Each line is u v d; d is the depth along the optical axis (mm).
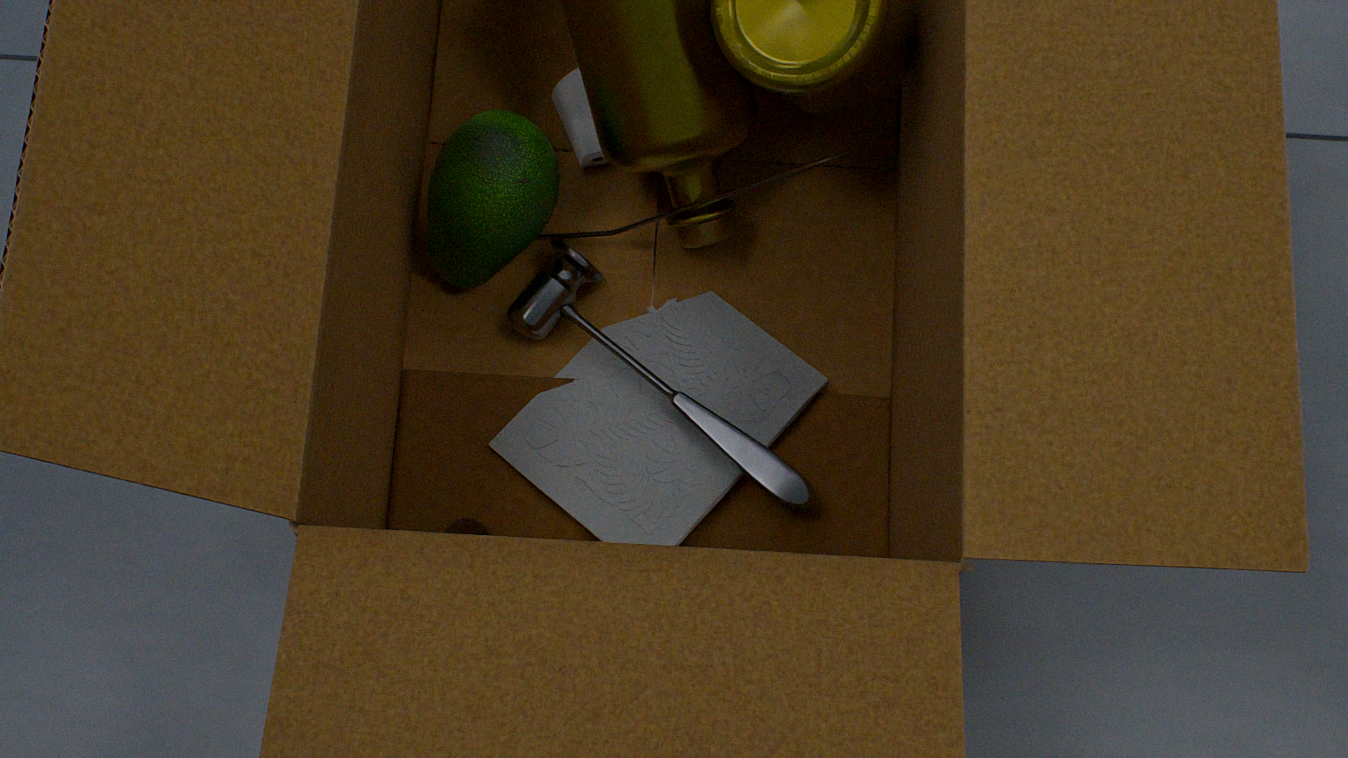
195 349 644
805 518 882
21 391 590
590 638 645
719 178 940
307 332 683
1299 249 939
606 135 866
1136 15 730
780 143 943
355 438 781
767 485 861
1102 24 730
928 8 847
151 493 887
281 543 881
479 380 900
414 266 921
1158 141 712
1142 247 699
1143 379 682
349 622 645
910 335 846
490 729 626
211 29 673
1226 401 678
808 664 642
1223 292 691
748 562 662
